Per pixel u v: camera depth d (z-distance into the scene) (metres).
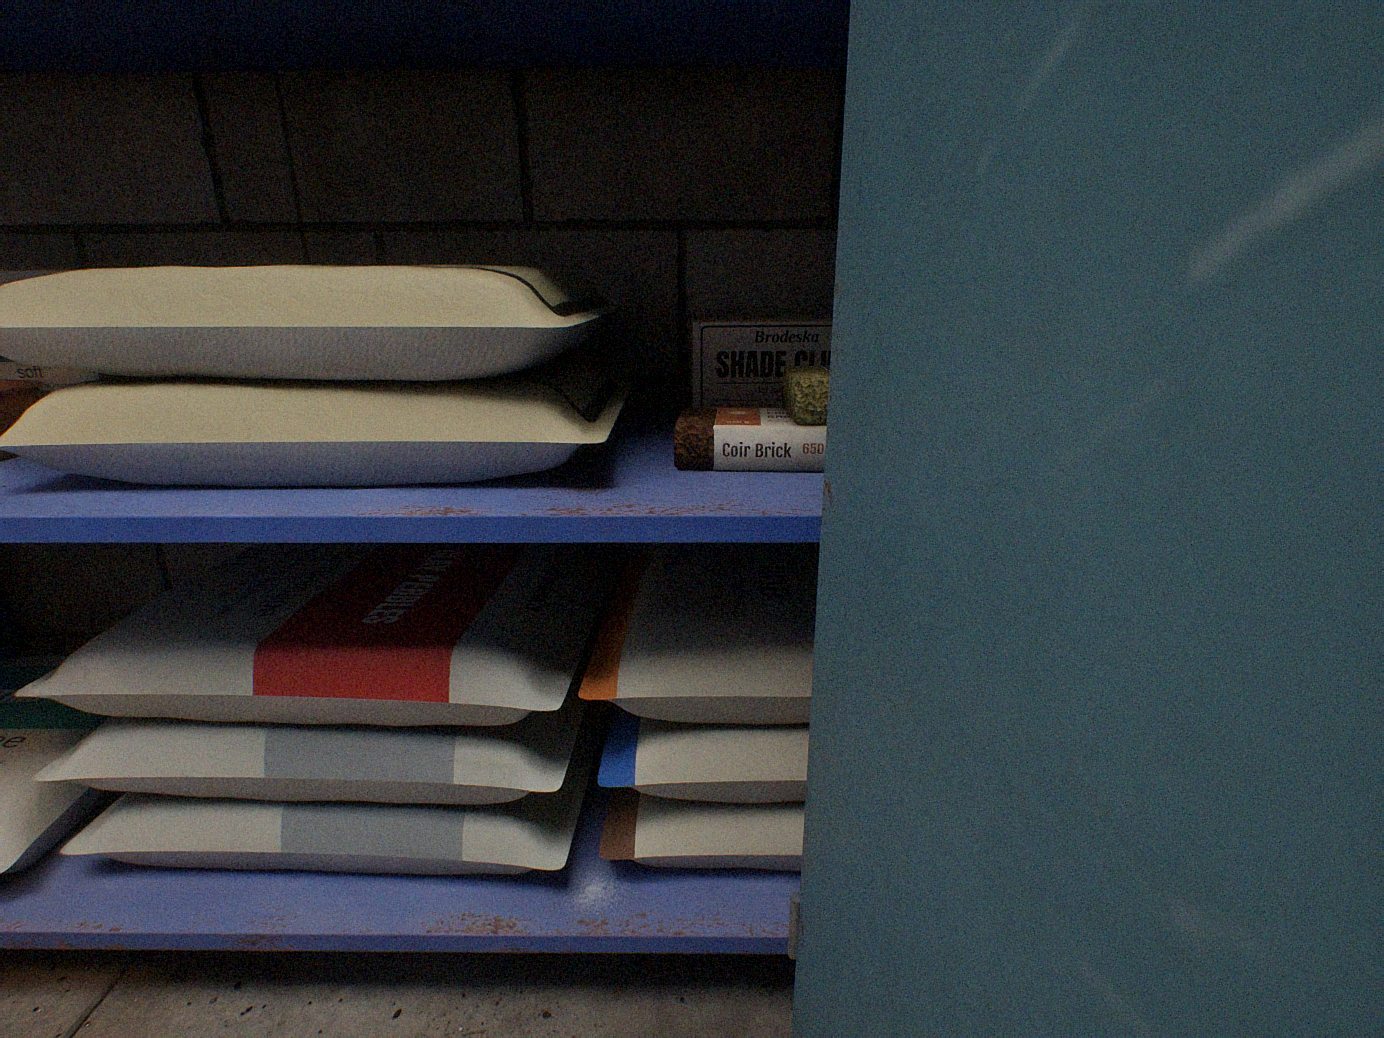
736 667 0.703
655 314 0.991
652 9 0.686
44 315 0.597
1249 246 0.104
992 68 0.194
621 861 0.817
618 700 0.703
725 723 0.746
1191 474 0.116
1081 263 0.149
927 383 0.250
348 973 0.819
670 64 0.869
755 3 0.672
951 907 0.227
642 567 0.949
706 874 0.799
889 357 0.300
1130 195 0.132
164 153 0.931
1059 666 0.159
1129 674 0.133
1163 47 0.123
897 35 0.287
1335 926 0.090
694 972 0.819
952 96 0.225
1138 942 0.130
